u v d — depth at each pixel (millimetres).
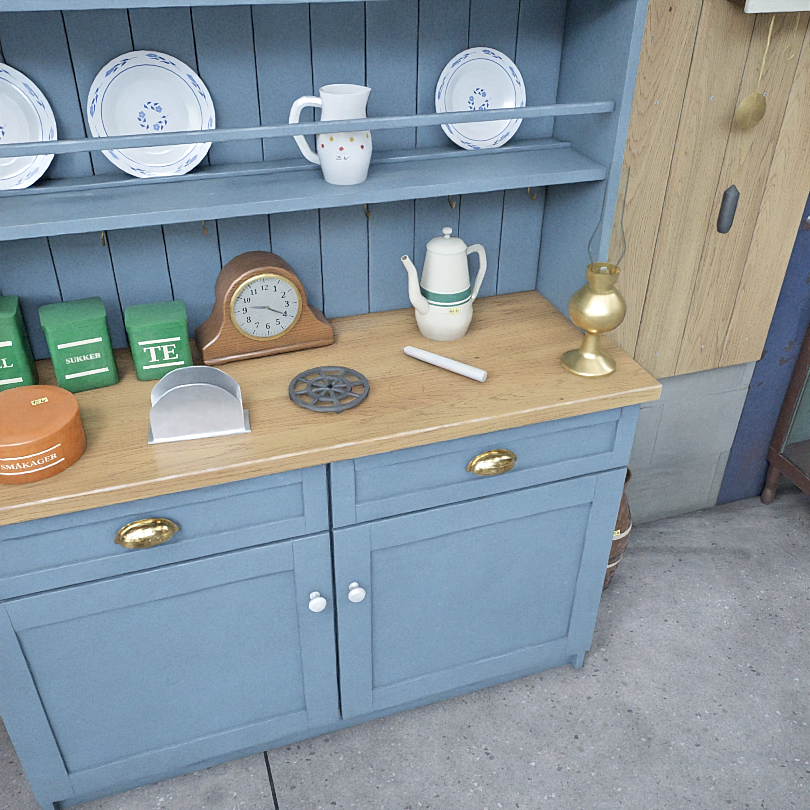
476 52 1528
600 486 1667
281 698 1706
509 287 1848
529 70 1591
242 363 1579
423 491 1513
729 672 2034
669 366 2145
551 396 1495
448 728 1890
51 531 1303
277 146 1510
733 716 1928
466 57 1525
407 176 1451
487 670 1880
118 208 1295
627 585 2278
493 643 1845
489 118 1387
